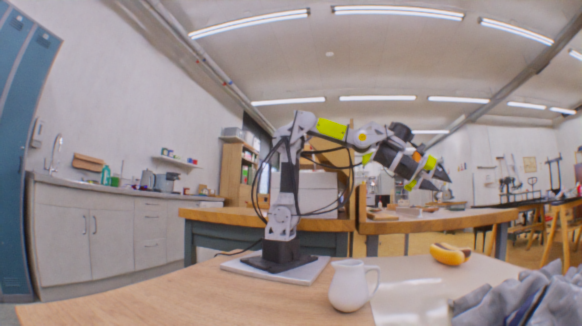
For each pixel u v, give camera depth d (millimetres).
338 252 700
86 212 1105
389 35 2578
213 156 3990
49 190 813
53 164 1152
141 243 1616
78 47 1288
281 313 285
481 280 298
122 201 1471
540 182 3751
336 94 4425
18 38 455
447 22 2101
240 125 5159
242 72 3683
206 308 272
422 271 435
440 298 277
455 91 3684
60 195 899
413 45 2691
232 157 4110
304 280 412
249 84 4108
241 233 785
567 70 1819
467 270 374
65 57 1166
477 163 4405
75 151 1404
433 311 240
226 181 4030
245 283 403
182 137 3109
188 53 3044
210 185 3857
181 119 3077
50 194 818
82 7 1181
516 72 2592
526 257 1621
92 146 1609
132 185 1946
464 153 4805
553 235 1101
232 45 2941
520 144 4153
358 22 2421
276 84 4107
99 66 1600
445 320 205
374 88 4029
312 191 804
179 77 2969
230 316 260
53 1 812
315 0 2129
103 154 1748
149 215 1769
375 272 474
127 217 1504
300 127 596
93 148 1621
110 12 1560
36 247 623
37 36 614
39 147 958
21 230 561
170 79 2775
